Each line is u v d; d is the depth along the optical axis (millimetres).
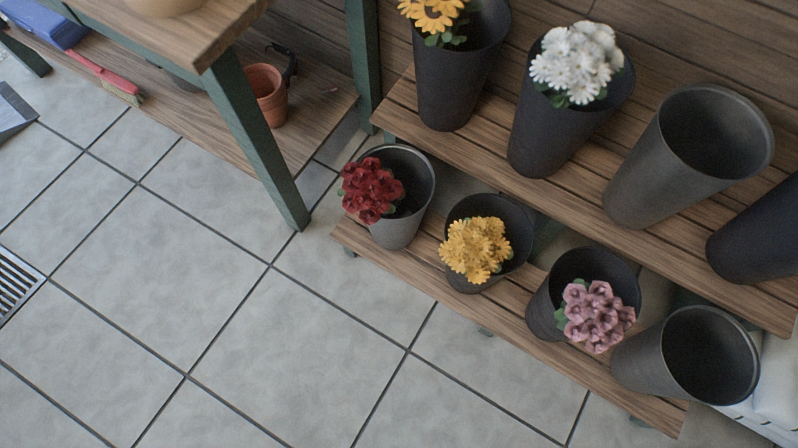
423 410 1319
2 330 1370
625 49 928
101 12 755
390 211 1017
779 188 858
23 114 1657
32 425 1275
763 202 894
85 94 1706
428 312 1429
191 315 1404
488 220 925
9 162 1589
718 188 827
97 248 1477
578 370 1258
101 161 1606
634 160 930
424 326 1414
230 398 1316
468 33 1064
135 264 1461
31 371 1328
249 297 1431
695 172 789
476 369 1367
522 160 1081
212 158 1617
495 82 1208
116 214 1525
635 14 857
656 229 1101
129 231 1503
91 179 1573
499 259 989
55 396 1305
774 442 1283
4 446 1253
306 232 1520
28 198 1539
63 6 898
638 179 929
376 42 1294
